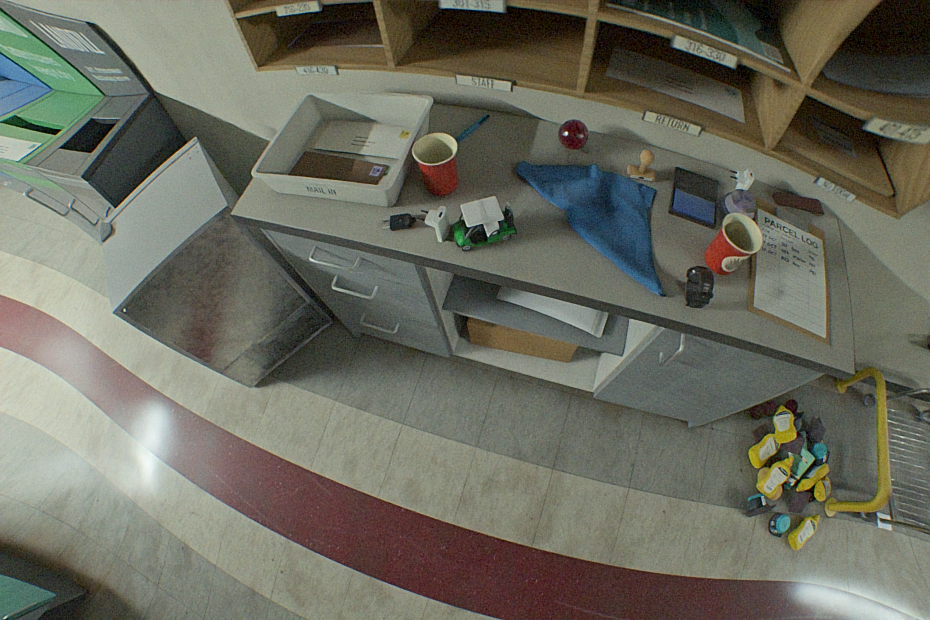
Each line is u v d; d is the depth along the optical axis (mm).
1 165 1073
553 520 1407
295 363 1685
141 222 976
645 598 1260
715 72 590
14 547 1338
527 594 1301
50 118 1110
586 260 776
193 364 1697
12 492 1434
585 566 1332
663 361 982
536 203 833
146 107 1104
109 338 1774
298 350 1708
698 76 579
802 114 539
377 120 943
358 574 1343
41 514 1386
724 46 406
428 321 1237
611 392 1355
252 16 563
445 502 1449
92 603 1234
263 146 1341
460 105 972
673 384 1110
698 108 545
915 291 882
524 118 939
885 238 781
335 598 1302
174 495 1447
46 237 2163
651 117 551
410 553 1376
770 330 703
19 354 1758
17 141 1049
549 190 834
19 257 2095
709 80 576
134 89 1081
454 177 820
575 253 783
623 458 1483
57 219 2235
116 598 1238
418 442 1541
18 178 1158
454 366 1656
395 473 1497
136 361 1712
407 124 935
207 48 900
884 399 1167
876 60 412
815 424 1402
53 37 948
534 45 613
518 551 1368
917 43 430
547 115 925
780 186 842
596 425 1539
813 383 1538
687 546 1328
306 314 1559
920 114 364
